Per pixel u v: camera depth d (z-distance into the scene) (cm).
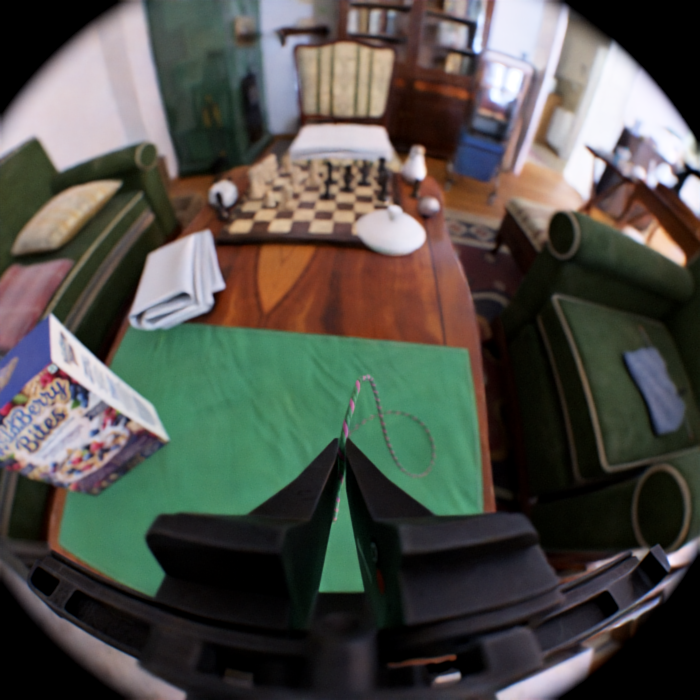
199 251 45.1
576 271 55.5
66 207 64.1
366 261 48.4
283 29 129.4
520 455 65.5
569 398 50.2
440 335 40.4
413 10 102.4
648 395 41.2
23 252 62.2
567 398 50.9
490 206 165.3
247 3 97.6
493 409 88.7
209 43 99.2
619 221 101.4
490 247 137.1
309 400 34.7
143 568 22.0
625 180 86.7
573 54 178.9
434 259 49.6
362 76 88.0
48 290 55.5
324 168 66.7
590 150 103.6
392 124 182.4
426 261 49.1
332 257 48.8
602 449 38.1
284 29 129.5
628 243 46.7
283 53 156.4
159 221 104.4
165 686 13.5
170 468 29.1
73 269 62.9
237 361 37.2
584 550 34.6
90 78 79.1
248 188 60.6
